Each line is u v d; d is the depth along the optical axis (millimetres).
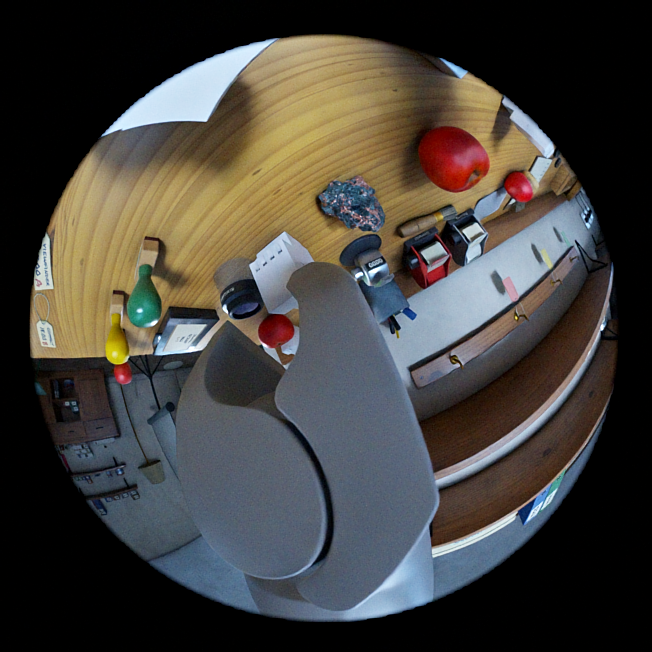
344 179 116
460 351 349
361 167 107
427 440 297
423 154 79
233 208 101
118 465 670
